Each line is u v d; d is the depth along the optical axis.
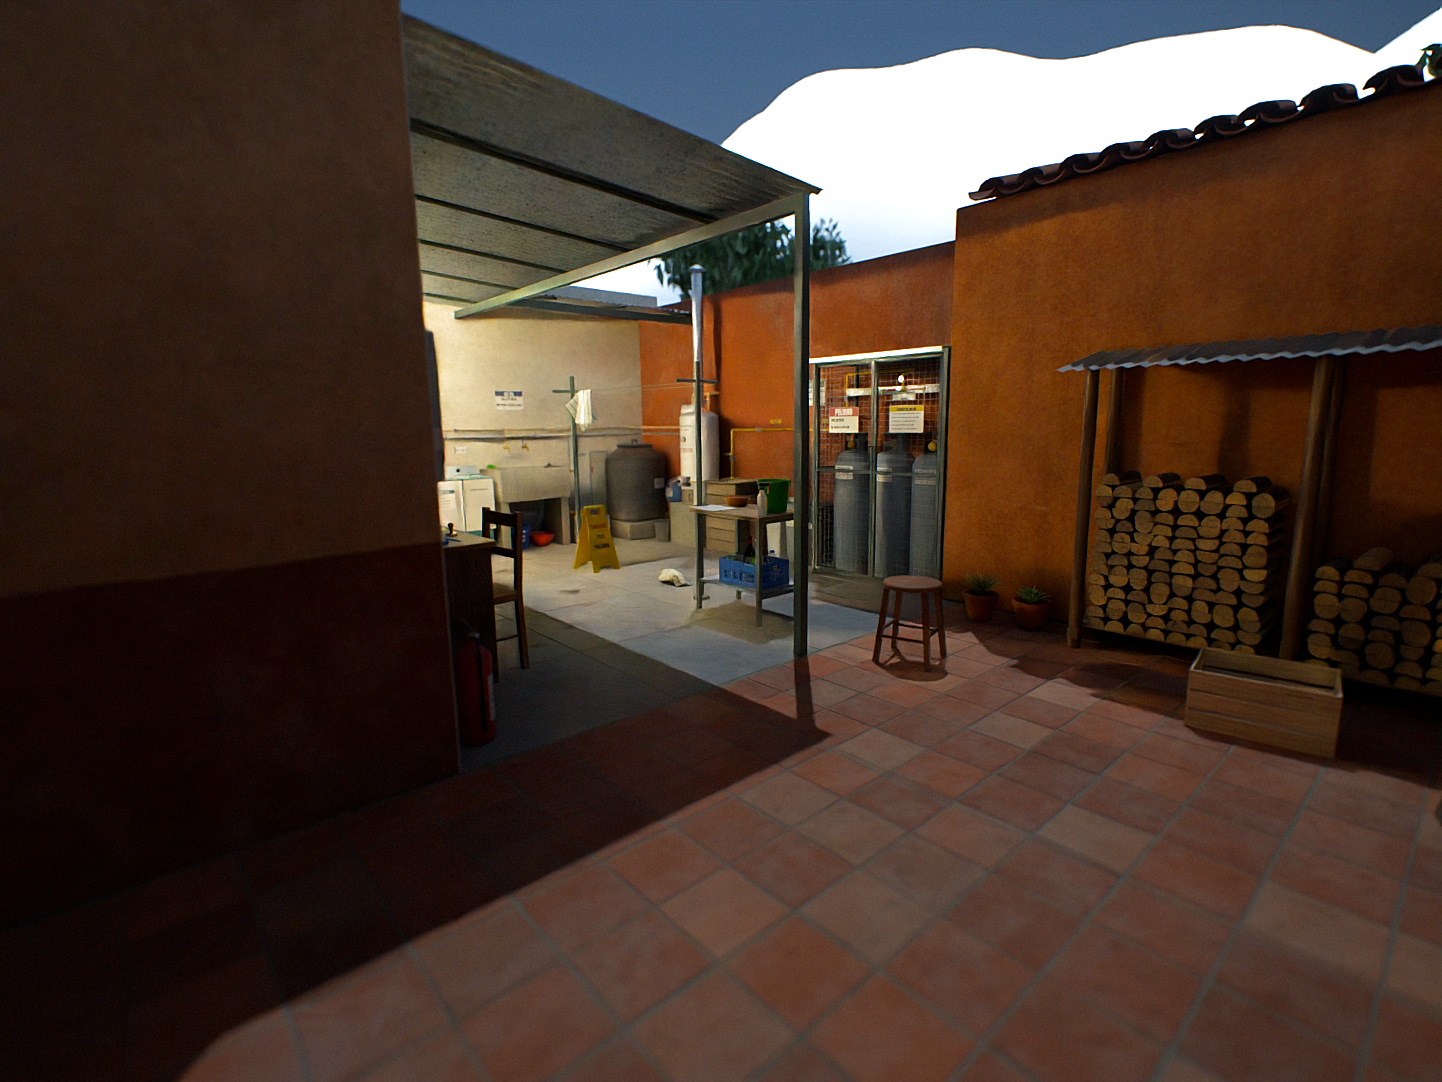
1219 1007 1.597
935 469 5.318
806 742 2.941
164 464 2.015
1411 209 3.171
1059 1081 1.423
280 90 2.098
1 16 1.711
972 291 4.783
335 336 2.267
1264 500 3.364
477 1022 1.581
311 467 2.263
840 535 6.068
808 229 3.663
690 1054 1.494
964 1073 1.443
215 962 1.768
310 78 2.145
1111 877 2.052
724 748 2.894
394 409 2.411
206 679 2.138
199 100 1.976
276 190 2.119
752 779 2.642
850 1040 1.523
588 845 2.240
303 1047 1.522
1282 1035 1.522
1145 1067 1.451
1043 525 4.603
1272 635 3.744
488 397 7.570
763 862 2.144
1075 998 1.626
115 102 1.863
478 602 3.547
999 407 4.734
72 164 1.822
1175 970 1.705
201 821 2.171
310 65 2.141
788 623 4.678
